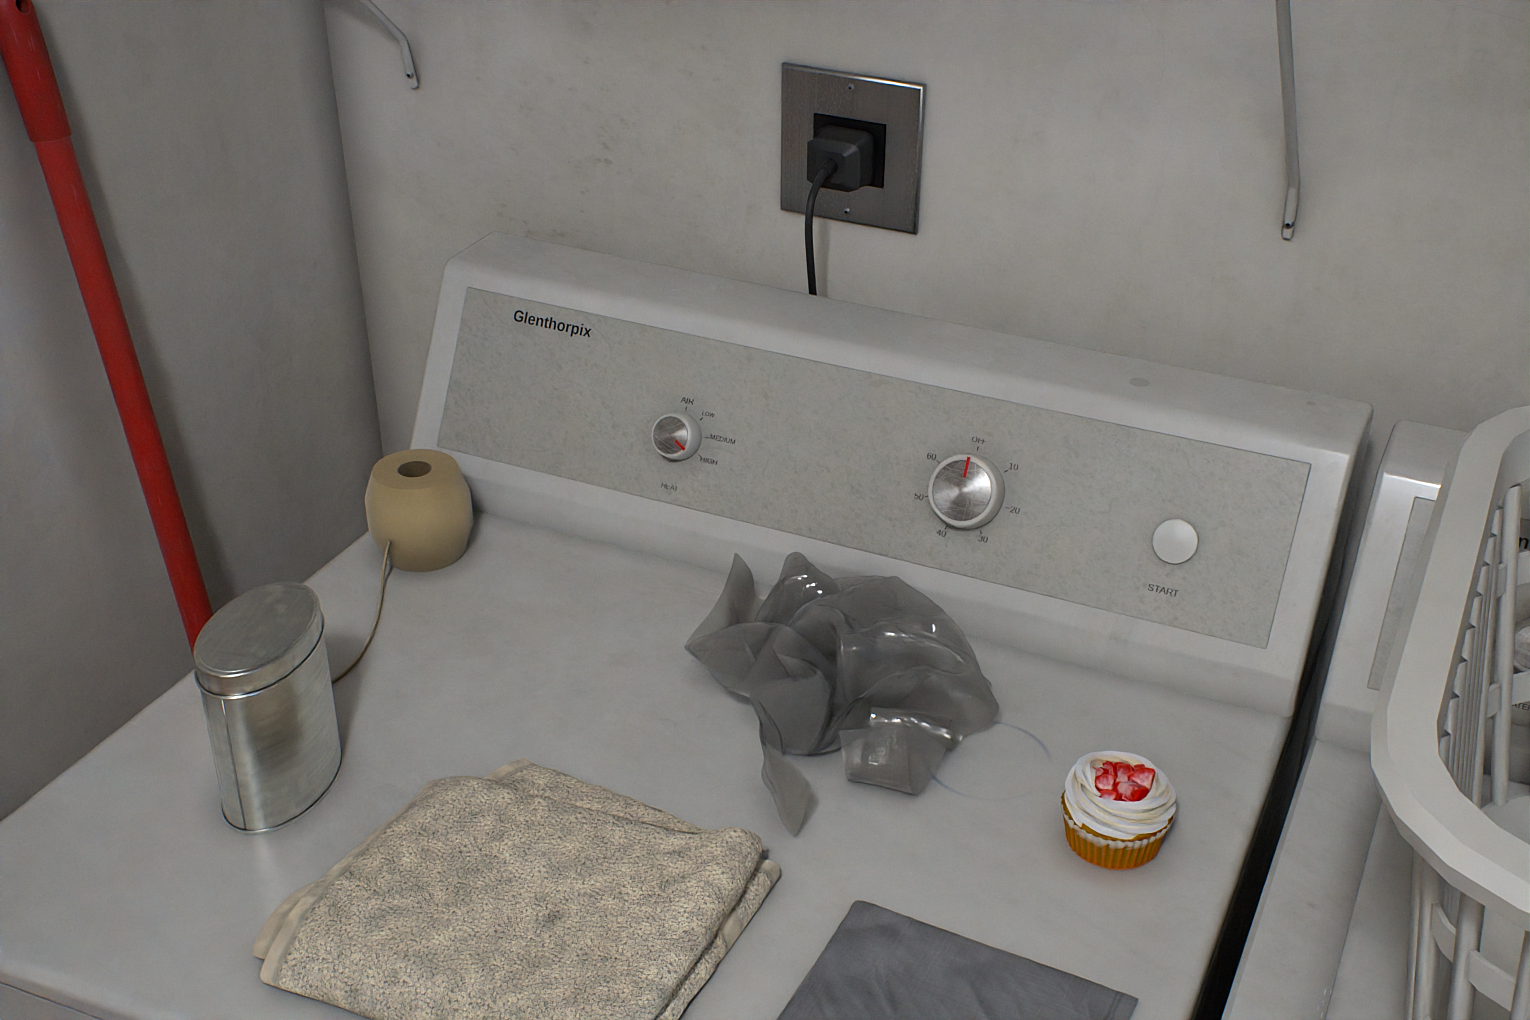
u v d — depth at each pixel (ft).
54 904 3.380
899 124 4.424
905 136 4.433
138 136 4.434
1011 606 4.075
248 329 4.965
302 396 5.251
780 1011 3.182
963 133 4.390
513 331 4.481
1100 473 3.999
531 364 4.466
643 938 3.169
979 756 3.790
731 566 4.339
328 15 4.961
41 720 4.591
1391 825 3.526
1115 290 4.433
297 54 4.899
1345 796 3.709
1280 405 3.977
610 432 4.398
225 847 3.514
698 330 4.318
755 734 3.837
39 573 4.464
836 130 4.454
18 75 3.987
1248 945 3.354
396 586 4.285
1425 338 4.190
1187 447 3.934
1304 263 4.214
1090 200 4.345
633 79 4.680
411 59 4.891
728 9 4.478
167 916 3.357
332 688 3.945
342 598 4.238
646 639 4.122
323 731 3.593
